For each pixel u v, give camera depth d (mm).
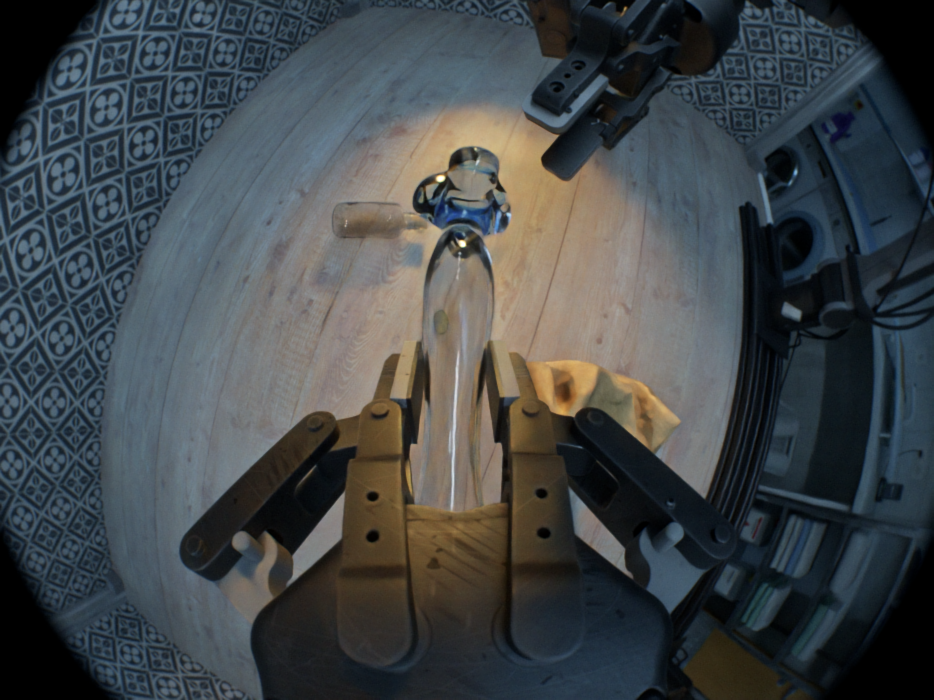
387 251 304
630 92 111
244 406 270
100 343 223
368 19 373
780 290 280
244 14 181
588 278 318
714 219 356
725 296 337
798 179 791
